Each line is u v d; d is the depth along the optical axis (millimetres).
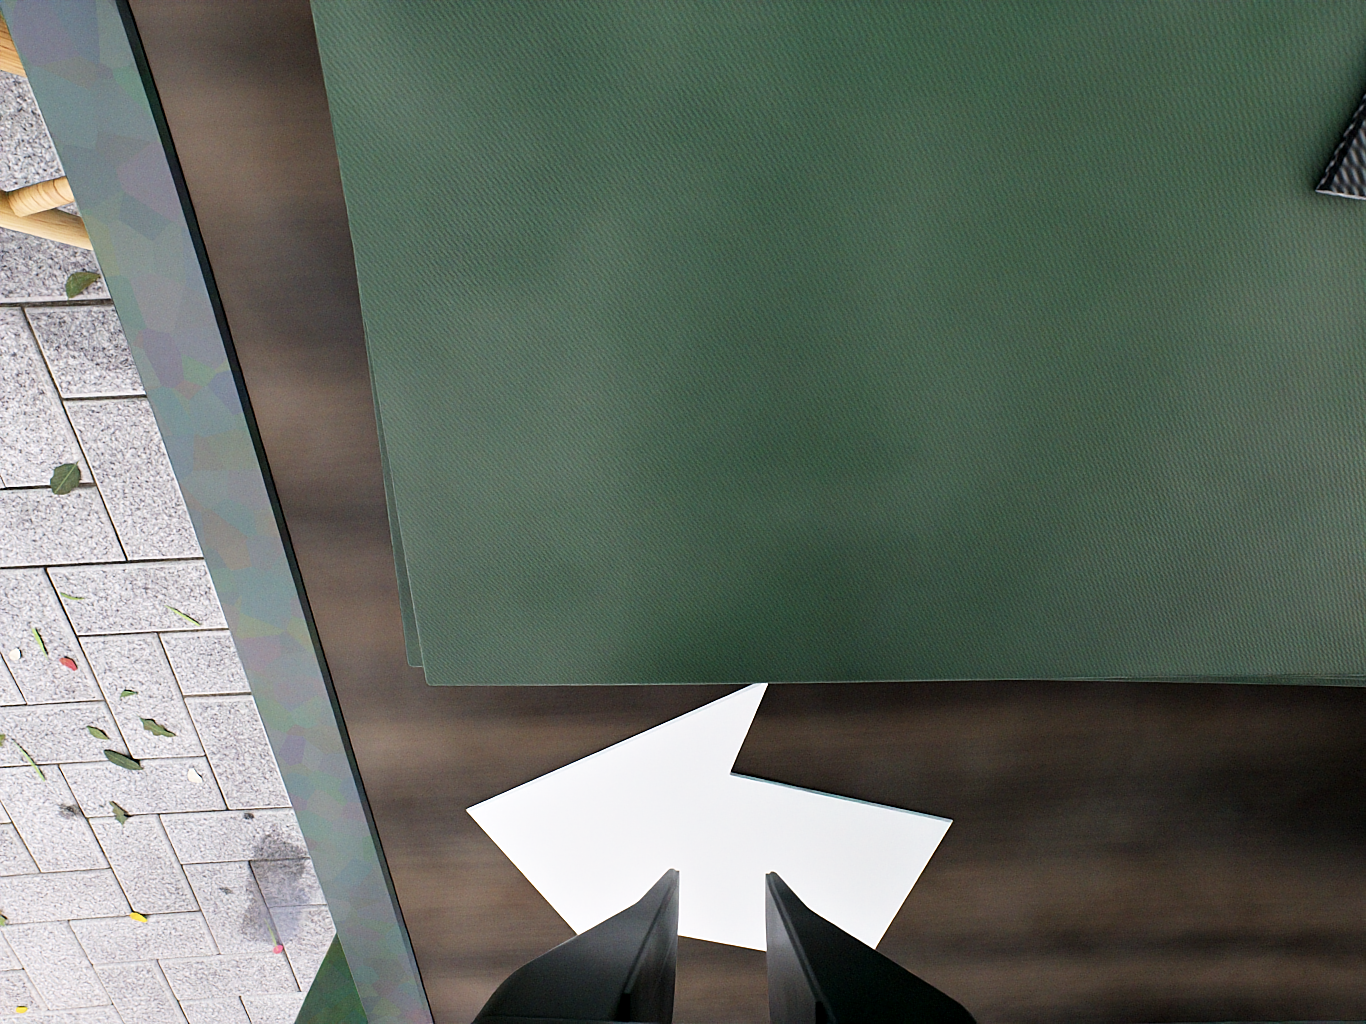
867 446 121
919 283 110
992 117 101
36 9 127
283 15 128
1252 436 121
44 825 1110
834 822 207
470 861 213
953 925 228
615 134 101
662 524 126
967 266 109
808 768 200
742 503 124
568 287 110
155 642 983
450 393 116
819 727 195
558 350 113
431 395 116
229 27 129
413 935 225
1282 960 237
